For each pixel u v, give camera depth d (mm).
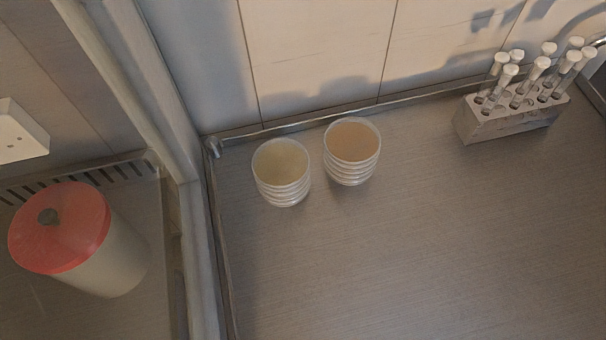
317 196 644
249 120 773
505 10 685
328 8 592
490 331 530
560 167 651
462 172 654
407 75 772
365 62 712
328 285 570
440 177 651
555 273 564
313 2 576
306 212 630
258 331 543
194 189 661
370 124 713
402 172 659
